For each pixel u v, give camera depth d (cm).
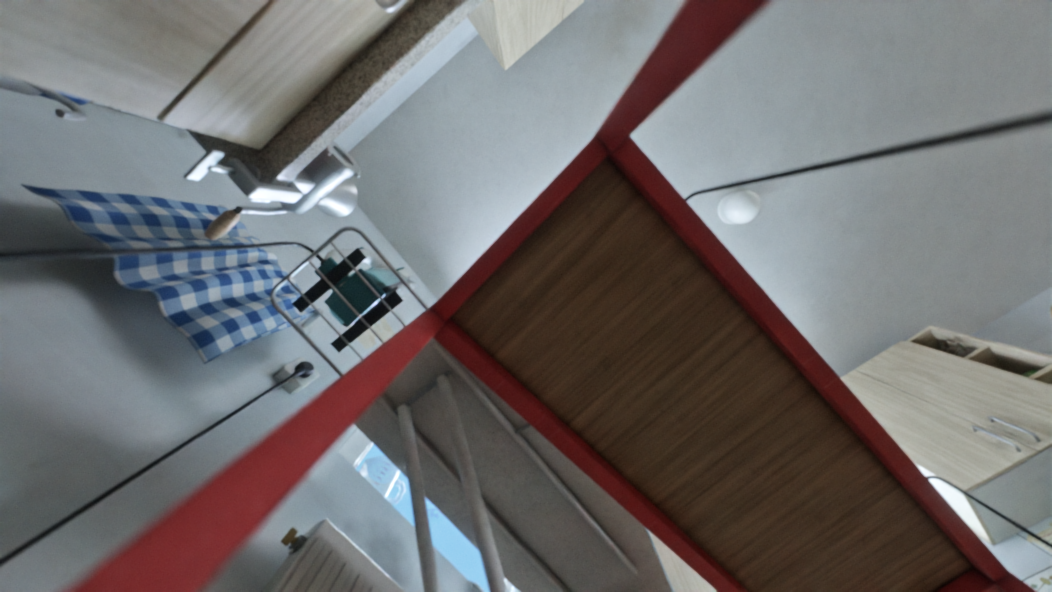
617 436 57.7
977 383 149.7
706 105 170.8
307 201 68.5
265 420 69.6
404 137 174.3
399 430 66.8
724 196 180.3
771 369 55.0
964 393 149.8
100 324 56.8
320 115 51.6
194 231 74.9
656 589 75.3
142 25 30.0
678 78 23.5
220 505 15.4
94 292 58.9
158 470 51.5
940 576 64.1
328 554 55.7
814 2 161.0
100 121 81.4
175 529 13.8
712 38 18.8
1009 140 174.1
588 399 56.2
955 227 183.7
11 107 66.6
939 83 168.4
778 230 184.2
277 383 77.1
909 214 182.2
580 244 50.6
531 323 53.3
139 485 48.8
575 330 53.6
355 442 101.7
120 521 45.3
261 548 56.0
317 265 118.0
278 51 40.6
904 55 165.8
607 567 74.0
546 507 70.6
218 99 40.7
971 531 57.9
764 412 56.7
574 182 45.7
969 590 61.9
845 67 166.9
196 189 93.4
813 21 162.7
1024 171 177.3
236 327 67.0
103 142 78.6
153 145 90.4
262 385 73.8
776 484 59.7
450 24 50.6
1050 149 175.0
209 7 32.2
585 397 56.1
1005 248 186.1
